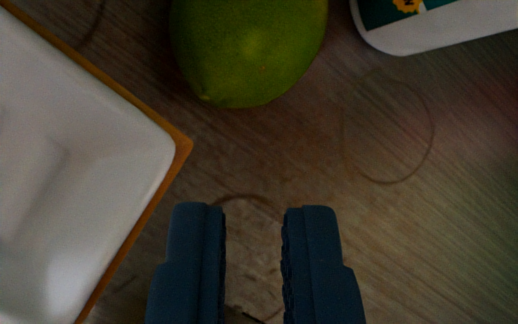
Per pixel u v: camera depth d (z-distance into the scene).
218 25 0.206
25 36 0.182
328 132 0.288
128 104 0.200
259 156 0.276
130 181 0.211
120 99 0.198
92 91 0.194
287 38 0.213
